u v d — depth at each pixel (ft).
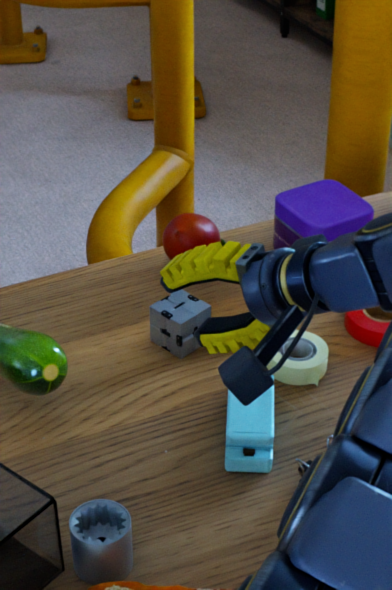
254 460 2.642
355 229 3.247
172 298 3.073
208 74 10.542
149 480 2.685
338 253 2.008
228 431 2.644
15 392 2.997
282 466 2.684
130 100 9.891
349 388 2.900
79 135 9.617
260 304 2.200
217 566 2.445
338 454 1.059
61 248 8.109
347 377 2.937
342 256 1.999
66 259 7.982
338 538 0.983
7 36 11.154
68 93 10.386
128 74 10.664
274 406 2.866
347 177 4.124
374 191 4.163
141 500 2.632
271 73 10.482
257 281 2.190
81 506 2.430
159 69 6.178
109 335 3.171
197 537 2.521
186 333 3.012
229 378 1.994
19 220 8.488
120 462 2.744
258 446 2.670
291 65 10.624
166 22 5.950
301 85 10.212
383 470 1.053
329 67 10.543
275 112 9.748
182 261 2.348
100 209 6.007
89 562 2.379
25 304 3.329
